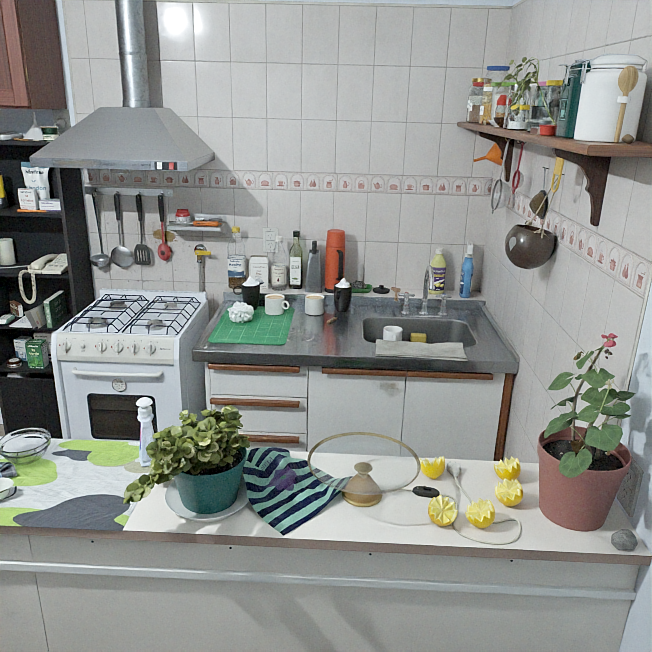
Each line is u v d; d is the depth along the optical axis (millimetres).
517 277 2280
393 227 2832
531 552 1251
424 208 2797
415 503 1385
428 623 1364
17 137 2655
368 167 2744
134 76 2495
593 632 1355
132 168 2303
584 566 1295
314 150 2727
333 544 1265
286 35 2572
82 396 2509
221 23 2565
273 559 1319
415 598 1341
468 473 1504
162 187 2808
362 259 2889
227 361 2248
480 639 1374
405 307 2694
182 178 2791
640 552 1250
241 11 2547
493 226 2681
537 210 1903
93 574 1338
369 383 2294
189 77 2642
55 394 2960
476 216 2800
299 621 1376
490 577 1314
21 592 1377
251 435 2381
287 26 2560
